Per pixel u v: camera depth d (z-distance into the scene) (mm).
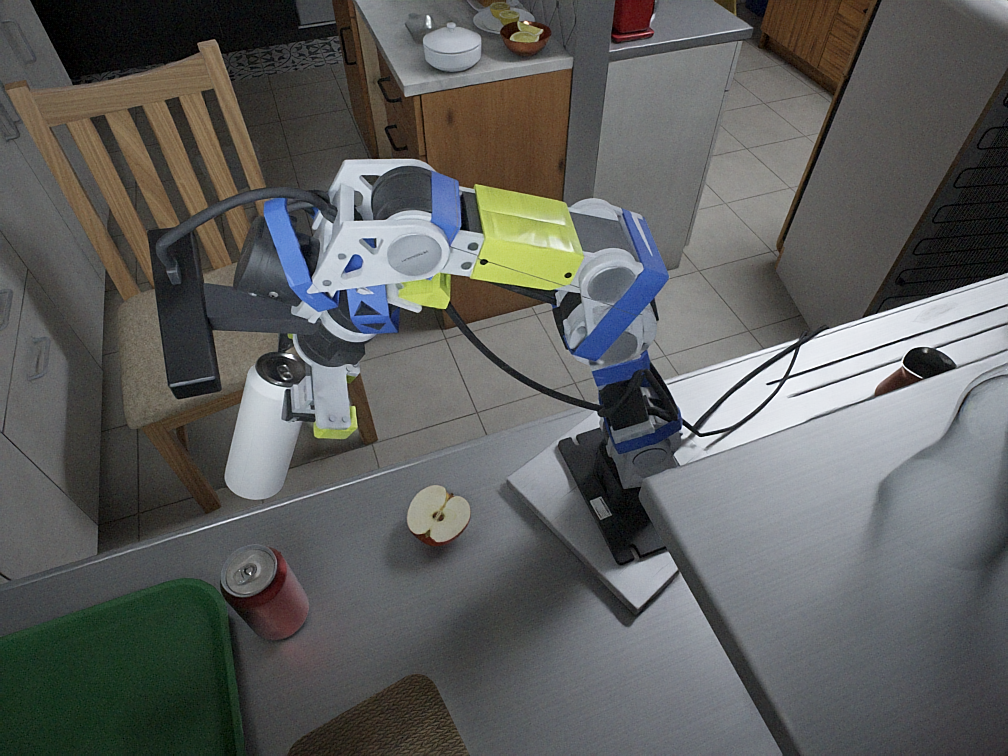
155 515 1789
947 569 298
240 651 708
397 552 785
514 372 617
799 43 3396
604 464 780
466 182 1845
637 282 495
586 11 1602
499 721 666
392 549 787
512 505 827
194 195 1623
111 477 1865
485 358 2172
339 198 466
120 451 1922
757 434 900
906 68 1684
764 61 3602
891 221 1801
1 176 1665
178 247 462
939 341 1025
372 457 1919
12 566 1241
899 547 305
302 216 2660
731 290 2396
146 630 716
